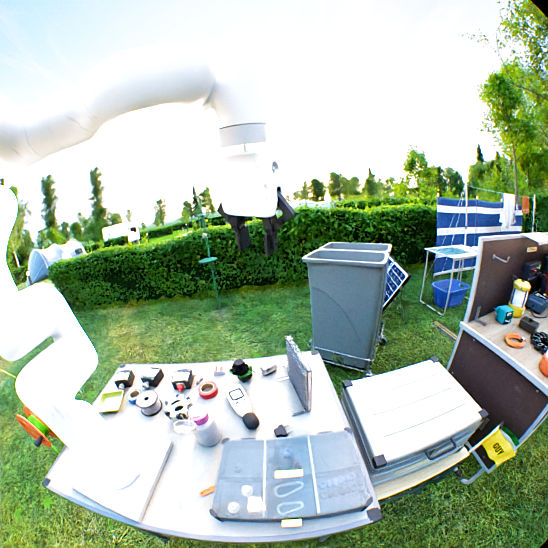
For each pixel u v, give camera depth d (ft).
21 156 0.486
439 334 4.940
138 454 1.116
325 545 1.344
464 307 5.649
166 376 2.111
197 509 0.812
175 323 8.389
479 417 1.010
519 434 0.761
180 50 0.431
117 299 10.077
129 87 0.449
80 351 0.943
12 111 0.326
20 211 75.573
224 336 7.083
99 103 0.460
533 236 1.410
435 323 5.427
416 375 1.770
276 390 1.795
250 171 0.907
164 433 1.400
